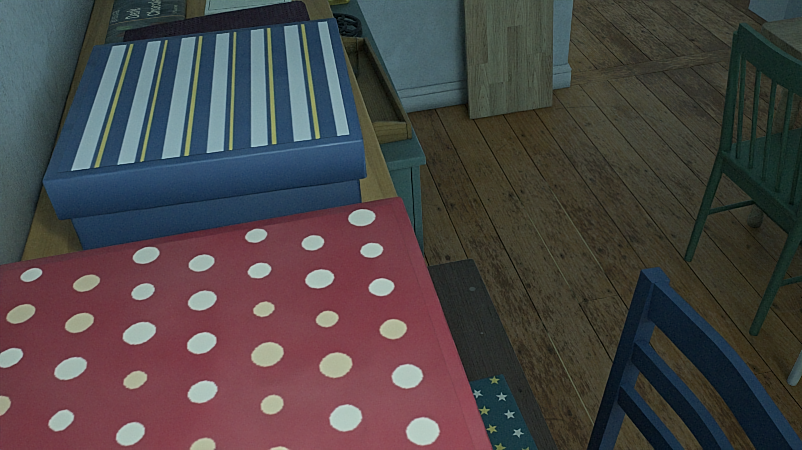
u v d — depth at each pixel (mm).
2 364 309
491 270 2675
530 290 2584
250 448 270
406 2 3255
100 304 334
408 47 3384
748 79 3635
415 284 332
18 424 284
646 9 4334
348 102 413
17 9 576
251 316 322
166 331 318
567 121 3431
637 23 4195
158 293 337
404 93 3504
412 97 3523
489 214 2927
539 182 3074
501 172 3145
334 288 333
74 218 388
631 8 4357
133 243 367
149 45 485
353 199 409
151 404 288
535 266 2678
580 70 3805
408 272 338
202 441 274
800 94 1933
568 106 3535
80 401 291
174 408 286
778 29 2359
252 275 343
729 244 2712
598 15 4309
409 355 300
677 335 1205
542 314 2492
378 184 531
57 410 289
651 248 2719
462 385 287
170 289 339
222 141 388
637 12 4310
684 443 2080
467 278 1534
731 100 2260
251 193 391
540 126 3410
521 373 1334
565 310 2501
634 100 3543
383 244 355
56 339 318
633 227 2817
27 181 530
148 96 431
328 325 315
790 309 2449
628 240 2760
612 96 3584
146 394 292
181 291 337
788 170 2275
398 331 310
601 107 3510
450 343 304
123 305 332
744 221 2808
